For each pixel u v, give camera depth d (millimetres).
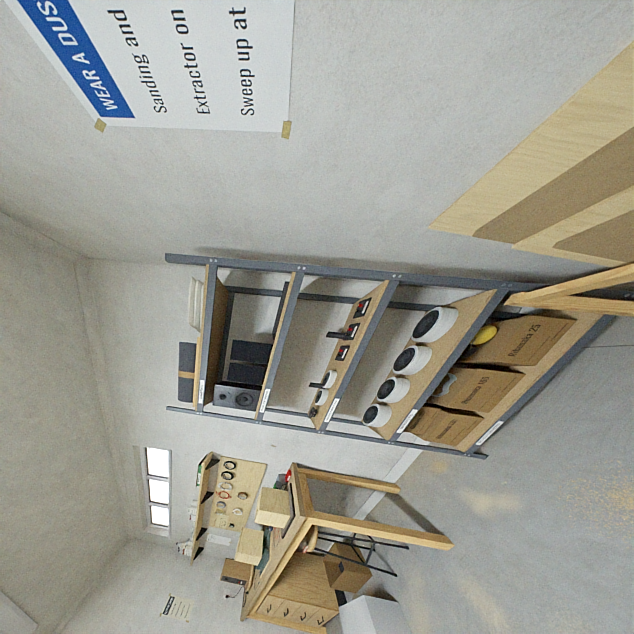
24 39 338
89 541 2073
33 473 1339
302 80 345
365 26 283
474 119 368
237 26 297
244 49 318
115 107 419
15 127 489
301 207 626
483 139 396
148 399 1690
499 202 504
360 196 560
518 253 712
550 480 848
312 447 1677
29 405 1206
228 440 1775
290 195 586
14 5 303
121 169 570
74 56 350
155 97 394
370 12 272
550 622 750
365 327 888
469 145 409
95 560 2261
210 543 2673
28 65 371
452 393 1032
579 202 450
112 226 862
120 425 1882
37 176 635
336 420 1492
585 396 819
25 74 384
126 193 660
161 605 2224
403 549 1452
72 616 2049
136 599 2249
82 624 2001
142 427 1853
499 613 887
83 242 1043
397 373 1101
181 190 619
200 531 2449
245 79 352
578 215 469
